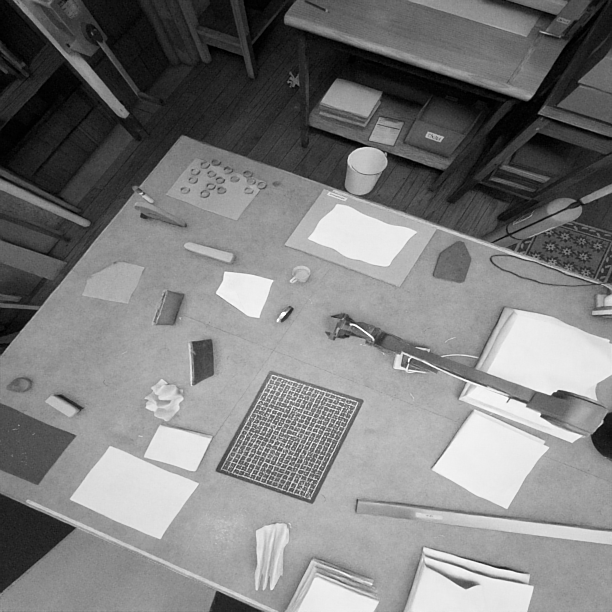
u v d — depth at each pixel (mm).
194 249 976
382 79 1683
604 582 859
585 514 887
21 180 1517
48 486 906
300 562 871
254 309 984
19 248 1585
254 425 928
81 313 988
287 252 1017
